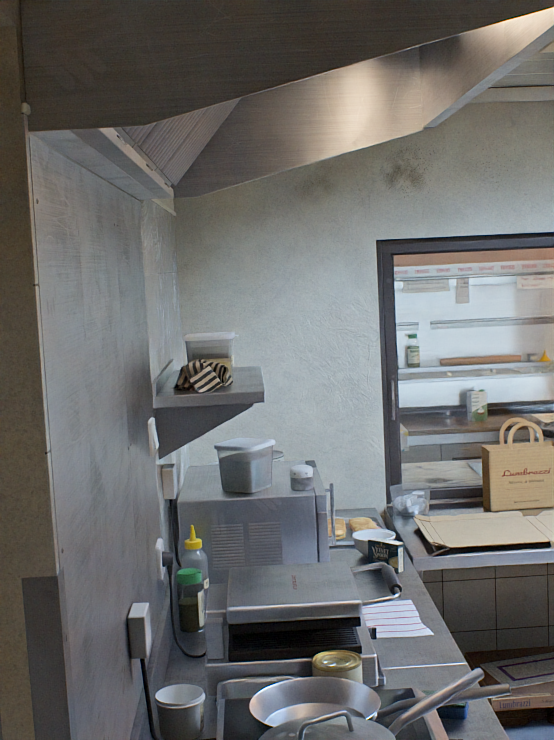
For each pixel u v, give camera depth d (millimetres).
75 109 1236
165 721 2033
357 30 1236
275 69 1238
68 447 1394
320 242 3805
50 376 1295
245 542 2804
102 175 1844
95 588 1552
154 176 2006
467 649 3970
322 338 3840
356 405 3868
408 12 1235
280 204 3787
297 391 3857
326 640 2229
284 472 3108
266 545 2807
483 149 3788
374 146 3776
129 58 1232
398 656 2419
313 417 3868
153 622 2327
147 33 1229
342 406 3867
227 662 2187
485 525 3541
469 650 3971
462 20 1238
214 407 2673
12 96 1213
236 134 2517
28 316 1238
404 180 3791
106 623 1639
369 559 3115
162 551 2494
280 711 1898
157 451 2653
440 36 1239
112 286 1933
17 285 1234
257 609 2174
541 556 3222
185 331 3823
